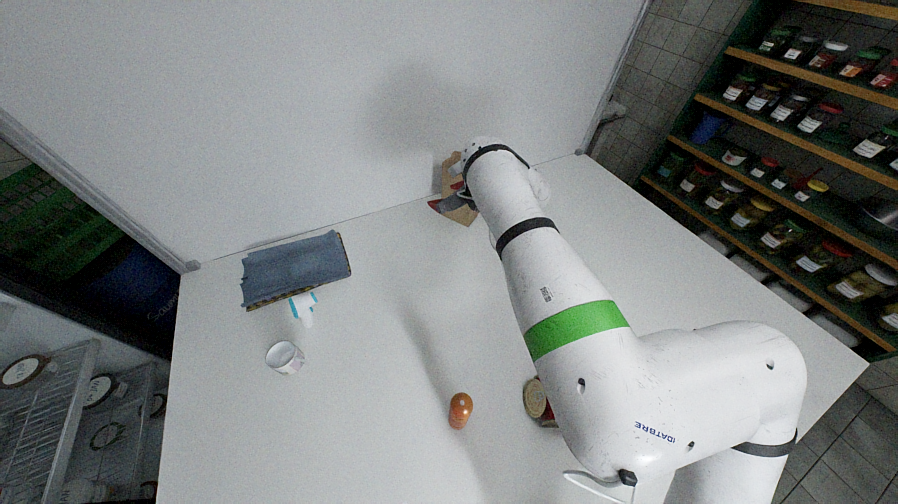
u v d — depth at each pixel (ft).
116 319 3.110
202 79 2.228
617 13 3.512
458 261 3.508
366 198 3.765
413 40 2.704
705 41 5.457
